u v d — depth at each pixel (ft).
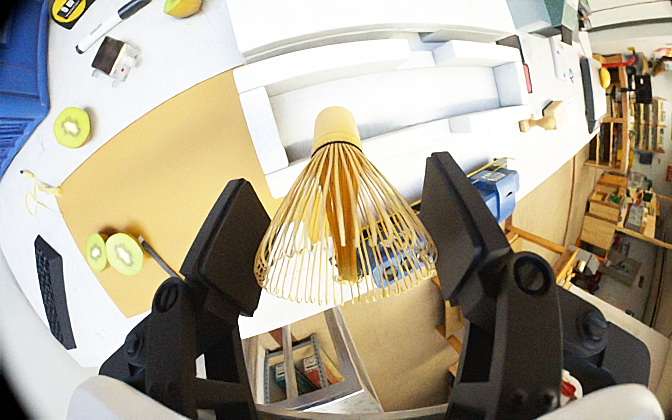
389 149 0.666
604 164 7.300
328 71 0.575
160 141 0.604
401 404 7.648
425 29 0.664
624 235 13.020
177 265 0.729
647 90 3.273
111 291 0.611
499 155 1.166
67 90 0.340
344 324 3.399
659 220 7.968
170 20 0.480
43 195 0.363
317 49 0.521
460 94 0.900
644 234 5.714
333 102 0.736
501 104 0.986
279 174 0.579
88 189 0.499
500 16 0.683
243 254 0.197
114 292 0.619
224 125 0.683
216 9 0.538
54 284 0.392
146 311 0.703
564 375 4.287
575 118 1.565
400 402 7.512
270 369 4.069
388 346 5.677
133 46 0.448
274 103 0.673
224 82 0.641
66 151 0.409
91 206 0.518
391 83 0.784
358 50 0.557
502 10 0.679
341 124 0.363
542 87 1.220
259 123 0.528
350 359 1.695
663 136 6.149
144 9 0.409
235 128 0.700
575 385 3.601
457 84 0.882
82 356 0.521
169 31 0.496
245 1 0.413
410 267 0.730
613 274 10.600
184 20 0.505
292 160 0.743
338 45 0.536
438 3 0.583
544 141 1.354
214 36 0.574
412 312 5.548
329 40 0.600
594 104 1.507
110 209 0.565
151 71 0.518
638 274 8.528
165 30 0.487
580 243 12.060
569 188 8.037
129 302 0.660
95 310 0.575
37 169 0.321
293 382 2.459
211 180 0.713
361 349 5.334
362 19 0.531
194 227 0.727
